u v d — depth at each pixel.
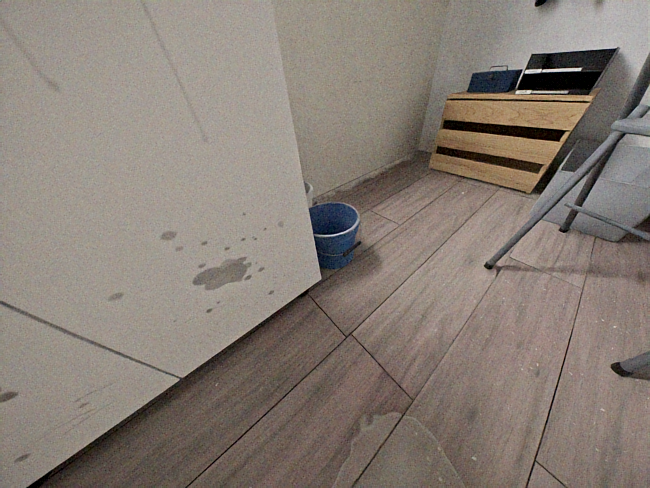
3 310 0.186
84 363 0.260
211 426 0.409
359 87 1.004
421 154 1.590
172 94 0.196
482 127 1.256
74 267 0.209
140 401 0.354
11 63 0.132
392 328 0.540
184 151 0.225
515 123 0.901
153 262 0.260
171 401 0.449
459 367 0.454
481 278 0.636
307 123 0.916
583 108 0.731
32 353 0.217
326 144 1.045
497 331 0.507
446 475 0.331
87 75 0.157
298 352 0.513
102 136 0.179
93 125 0.172
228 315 0.397
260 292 0.427
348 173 1.266
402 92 1.226
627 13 0.731
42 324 0.212
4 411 0.223
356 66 0.935
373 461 0.352
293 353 0.512
